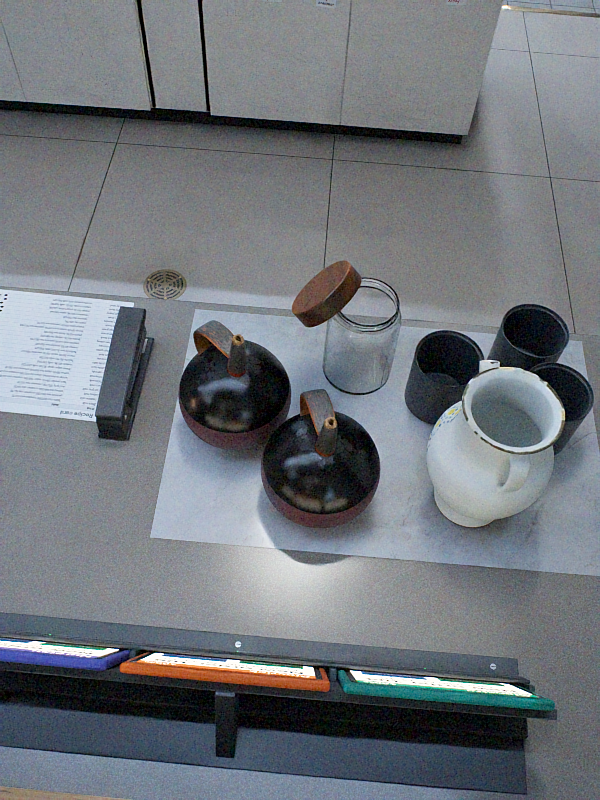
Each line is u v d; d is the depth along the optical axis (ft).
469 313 7.669
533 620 2.947
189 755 2.631
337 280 3.025
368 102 8.437
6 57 8.301
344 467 2.854
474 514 2.844
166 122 9.170
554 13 10.810
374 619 2.930
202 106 8.731
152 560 3.031
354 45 7.868
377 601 2.969
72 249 7.973
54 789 2.569
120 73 8.369
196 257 7.966
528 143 9.181
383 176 8.759
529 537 3.135
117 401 3.219
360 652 2.846
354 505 2.900
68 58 8.257
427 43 7.782
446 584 3.016
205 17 7.734
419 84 8.194
